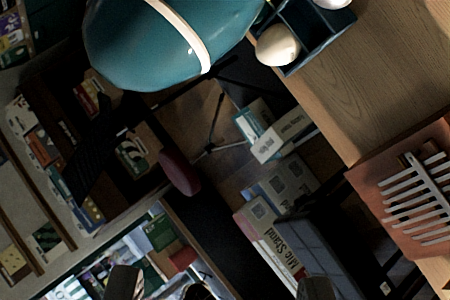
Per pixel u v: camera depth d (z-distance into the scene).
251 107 2.171
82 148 1.579
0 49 3.338
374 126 0.466
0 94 4.150
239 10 0.180
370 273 1.663
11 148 4.043
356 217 2.298
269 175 2.326
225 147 2.581
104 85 3.944
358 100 0.463
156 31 0.168
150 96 3.784
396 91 0.411
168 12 0.165
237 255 3.694
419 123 0.400
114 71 0.179
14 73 4.243
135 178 4.020
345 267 1.632
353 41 0.419
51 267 3.881
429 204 0.394
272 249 2.292
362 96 0.454
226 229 3.728
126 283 0.146
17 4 2.904
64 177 1.530
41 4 3.137
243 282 3.646
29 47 3.554
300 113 1.825
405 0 0.340
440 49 0.340
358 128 0.490
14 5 2.968
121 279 0.147
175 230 3.818
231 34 0.186
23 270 3.759
